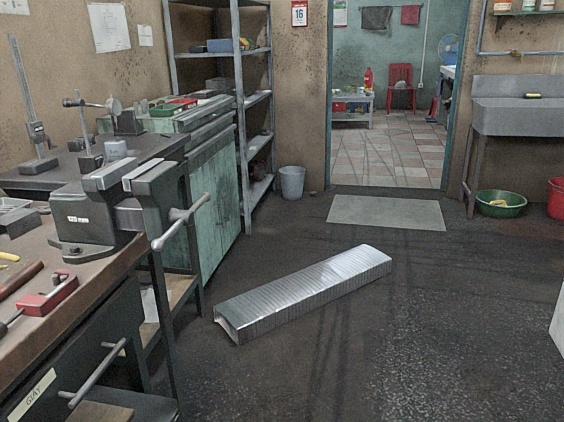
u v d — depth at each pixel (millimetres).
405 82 6560
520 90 2869
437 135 5254
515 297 2063
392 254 2506
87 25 1774
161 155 1470
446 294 2109
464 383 1574
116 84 2005
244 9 3096
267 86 3286
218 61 3251
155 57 2353
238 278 2318
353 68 7009
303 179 3335
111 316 853
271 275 2336
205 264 2164
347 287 2132
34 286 744
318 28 3034
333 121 6294
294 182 3285
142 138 1649
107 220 818
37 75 1522
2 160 1396
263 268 2408
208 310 2056
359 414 1465
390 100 6593
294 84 3233
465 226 2823
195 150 1910
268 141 3465
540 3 2672
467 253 2484
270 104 3299
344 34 6831
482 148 2717
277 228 2897
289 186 3306
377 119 6325
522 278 2216
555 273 2248
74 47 1705
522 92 2871
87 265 808
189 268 2047
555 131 2577
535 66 2819
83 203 815
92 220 826
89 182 766
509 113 2588
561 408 1451
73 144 1477
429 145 4815
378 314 1981
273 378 1634
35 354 638
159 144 1545
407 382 1590
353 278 2140
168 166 816
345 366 1679
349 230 2829
